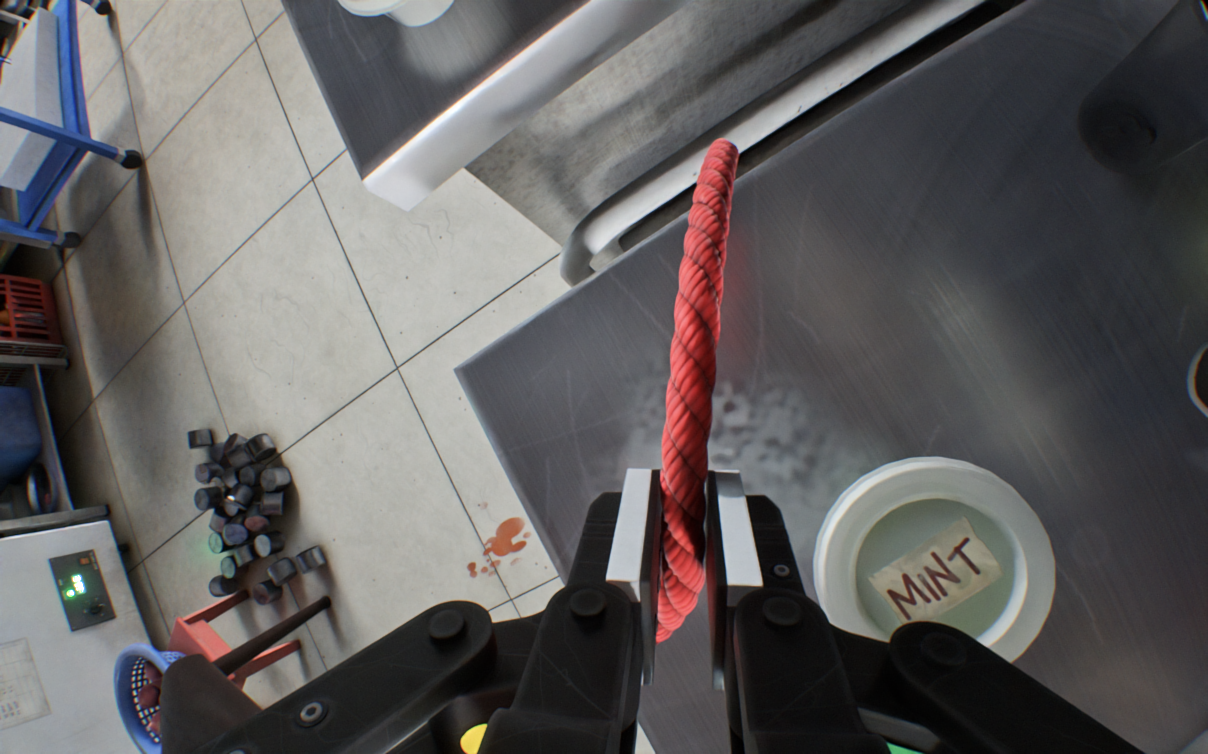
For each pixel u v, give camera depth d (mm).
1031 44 155
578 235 325
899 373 166
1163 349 142
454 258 1187
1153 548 140
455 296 1182
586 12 207
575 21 209
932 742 53
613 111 293
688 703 181
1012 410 155
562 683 58
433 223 1207
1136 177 145
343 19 239
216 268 1420
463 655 62
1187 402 139
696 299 100
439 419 1183
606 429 193
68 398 1646
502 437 205
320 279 1300
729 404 181
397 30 229
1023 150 156
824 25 311
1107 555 145
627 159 350
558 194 347
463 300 1176
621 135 319
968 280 160
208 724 830
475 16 217
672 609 111
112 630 1284
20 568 1139
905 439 165
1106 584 144
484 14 216
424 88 223
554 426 199
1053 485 151
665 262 189
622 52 251
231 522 1254
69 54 1444
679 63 281
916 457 163
